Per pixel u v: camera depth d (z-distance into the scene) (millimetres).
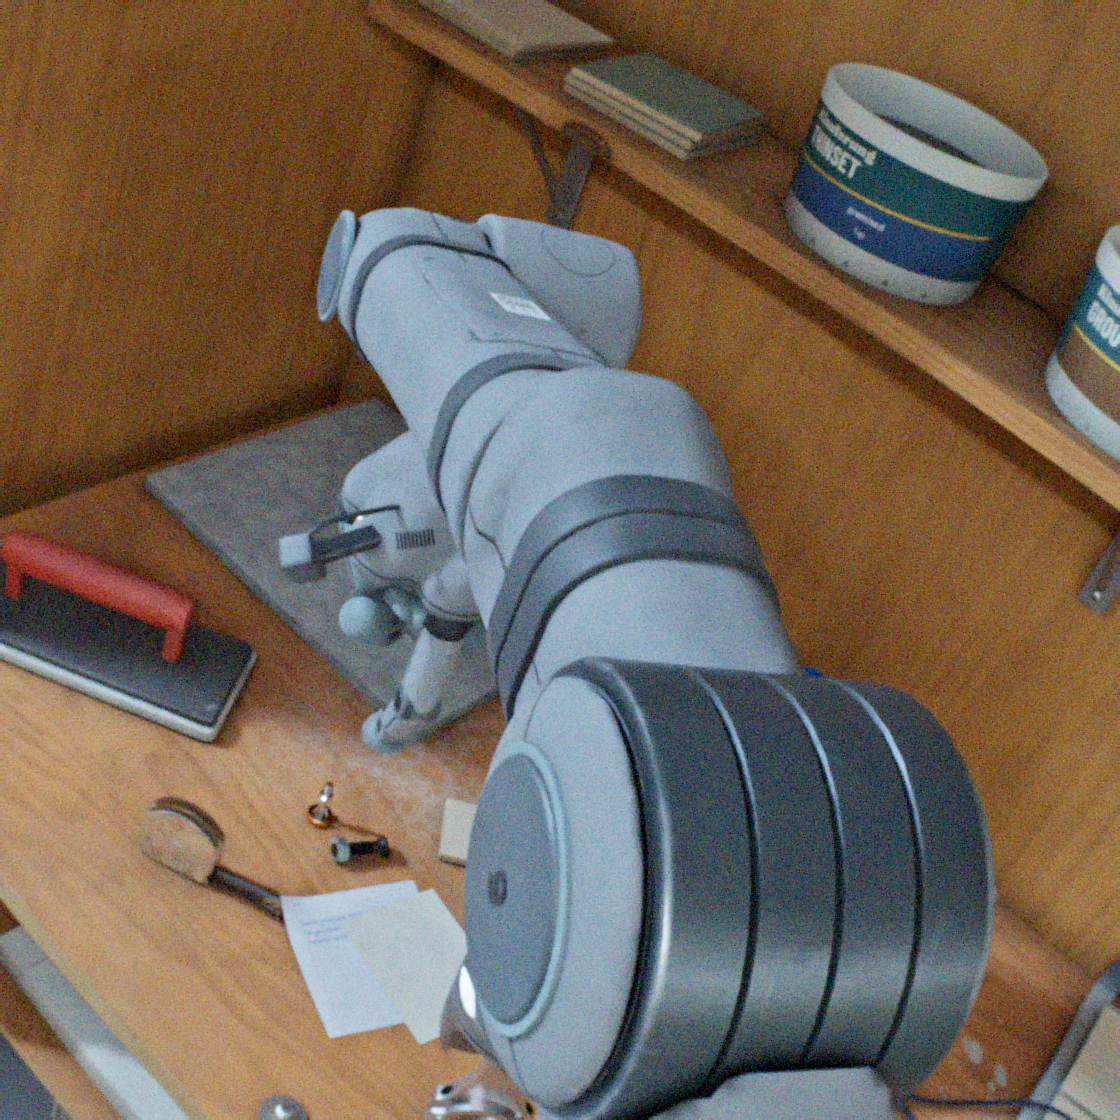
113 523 1158
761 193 950
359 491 786
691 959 265
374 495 767
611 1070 275
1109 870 1072
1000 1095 983
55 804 925
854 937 277
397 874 979
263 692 1070
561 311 662
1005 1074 997
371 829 1003
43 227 1017
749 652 333
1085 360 814
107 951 853
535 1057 288
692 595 345
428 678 789
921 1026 287
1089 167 918
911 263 870
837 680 329
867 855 282
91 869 896
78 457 1209
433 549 756
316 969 895
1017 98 934
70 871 889
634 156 939
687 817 271
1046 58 911
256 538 1183
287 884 941
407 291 558
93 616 1043
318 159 1208
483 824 321
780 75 1042
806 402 1121
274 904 914
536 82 983
